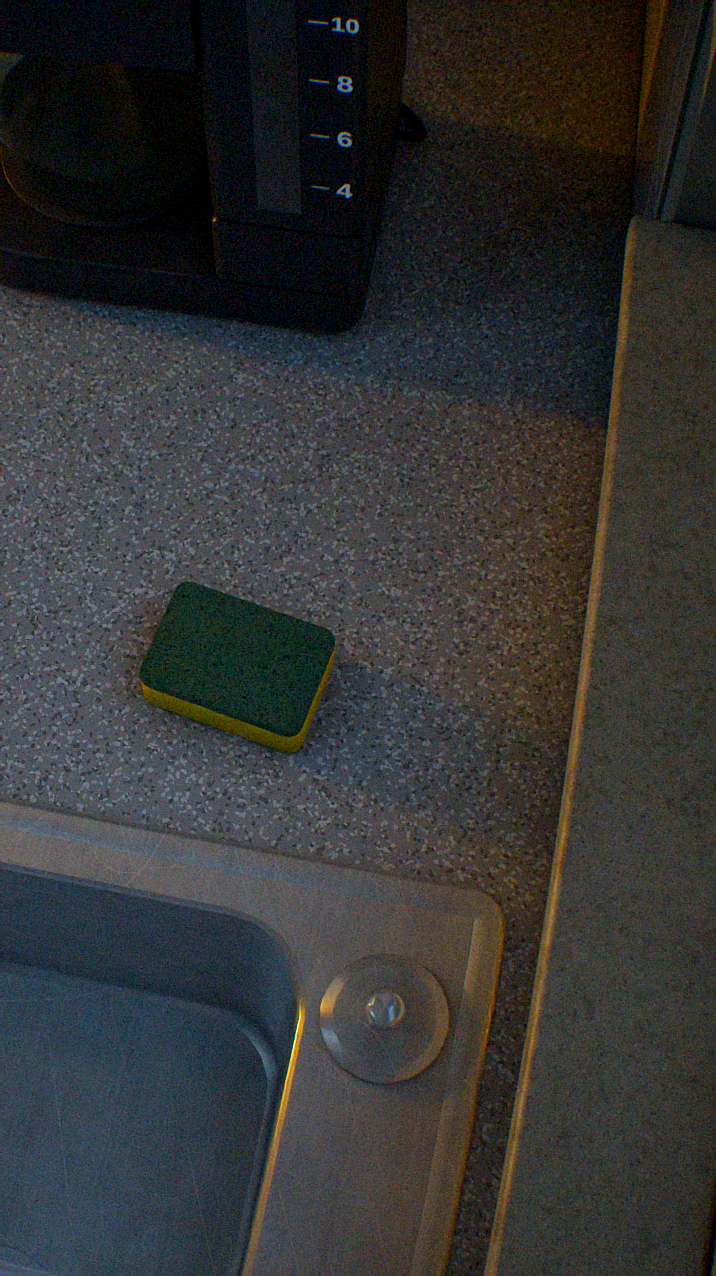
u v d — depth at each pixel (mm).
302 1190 831
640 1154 622
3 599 984
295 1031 895
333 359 1031
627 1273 604
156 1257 988
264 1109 1019
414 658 946
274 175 906
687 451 743
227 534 988
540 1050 643
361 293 1006
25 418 1034
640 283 783
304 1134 843
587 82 1109
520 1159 626
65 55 855
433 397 1014
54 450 1022
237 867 903
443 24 1141
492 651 943
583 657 712
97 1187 1009
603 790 683
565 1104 633
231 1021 1043
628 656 706
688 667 701
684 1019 641
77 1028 1051
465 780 914
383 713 934
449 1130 835
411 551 973
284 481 999
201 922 918
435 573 966
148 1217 999
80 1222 1001
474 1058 849
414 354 1028
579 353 1018
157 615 971
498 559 966
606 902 664
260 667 917
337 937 883
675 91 825
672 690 698
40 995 1061
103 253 1025
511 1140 633
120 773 934
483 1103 843
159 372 1038
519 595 956
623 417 753
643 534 728
